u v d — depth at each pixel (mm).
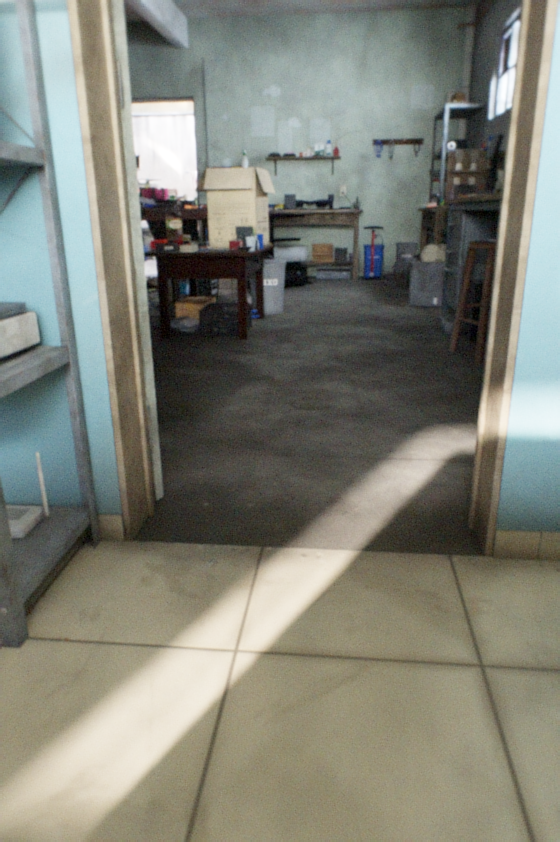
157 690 1056
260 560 1447
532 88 1163
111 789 875
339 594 1316
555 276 1229
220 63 7203
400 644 1162
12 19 1173
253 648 1155
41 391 1425
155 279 5893
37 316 1366
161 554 1477
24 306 1282
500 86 5932
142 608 1275
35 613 1263
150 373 1630
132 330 1497
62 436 1459
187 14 6926
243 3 6579
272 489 1817
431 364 3278
